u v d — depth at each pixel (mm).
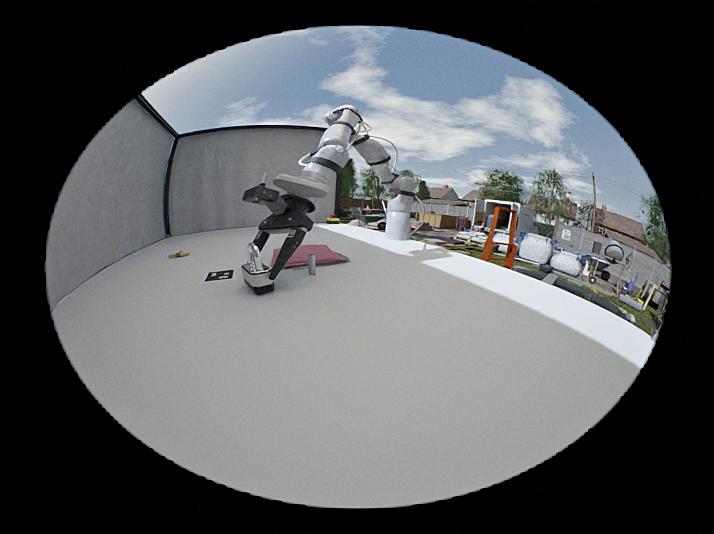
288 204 301
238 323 196
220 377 110
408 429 77
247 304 243
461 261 514
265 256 484
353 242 698
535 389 84
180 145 646
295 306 251
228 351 146
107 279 219
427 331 204
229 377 113
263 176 258
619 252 1387
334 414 93
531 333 175
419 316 237
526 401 74
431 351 169
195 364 114
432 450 51
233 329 183
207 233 970
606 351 74
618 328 98
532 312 226
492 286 337
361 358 161
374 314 242
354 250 577
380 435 73
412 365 150
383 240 765
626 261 1267
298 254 470
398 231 767
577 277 2603
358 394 116
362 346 179
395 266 441
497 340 174
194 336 154
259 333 185
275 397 103
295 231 276
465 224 10833
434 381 127
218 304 231
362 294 297
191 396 75
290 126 936
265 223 316
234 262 424
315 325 212
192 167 811
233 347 154
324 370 142
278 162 1093
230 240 714
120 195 325
